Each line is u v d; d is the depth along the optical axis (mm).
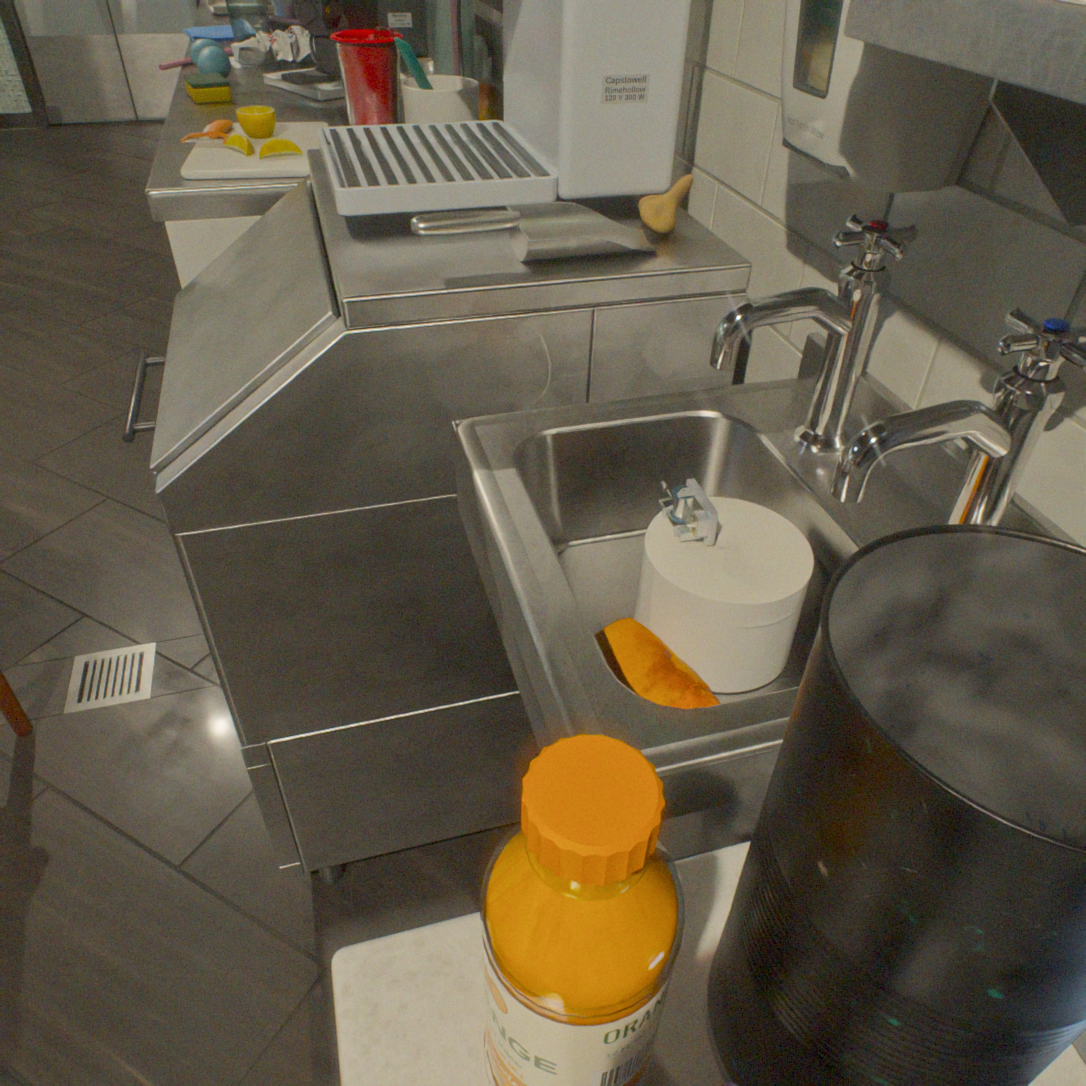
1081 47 336
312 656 949
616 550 800
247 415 751
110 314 2901
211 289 1023
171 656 1660
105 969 1189
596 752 209
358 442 798
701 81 951
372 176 852
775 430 744
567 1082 243
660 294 790
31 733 1506
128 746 1489
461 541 907
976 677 259
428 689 1036
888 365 714
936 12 406
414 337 748
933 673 263
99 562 1877
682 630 637
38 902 1263
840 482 510
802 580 624
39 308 2926
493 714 1101
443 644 995
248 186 1119
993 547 231
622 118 848
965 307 619
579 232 822
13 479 2119
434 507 869
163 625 1727
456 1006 316
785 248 838
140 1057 1103
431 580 929
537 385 814
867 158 573
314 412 766
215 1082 1082
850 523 639
